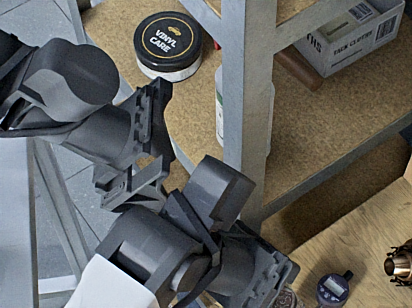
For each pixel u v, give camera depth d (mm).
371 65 1165
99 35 1205
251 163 928
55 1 2499
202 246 733
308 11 762
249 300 843
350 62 1162
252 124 858
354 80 1153
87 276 699
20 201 1123
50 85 723
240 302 842
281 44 777
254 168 943
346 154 1098
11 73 778
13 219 1110
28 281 1064
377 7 1188
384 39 1169
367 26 1111
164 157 795
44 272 2055
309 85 1071
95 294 691
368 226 1127
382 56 1172
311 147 1100
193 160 1094
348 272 1082
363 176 1371
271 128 1051
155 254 703
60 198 1509
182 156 1116
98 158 819
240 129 856
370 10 1170
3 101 750
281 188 1070
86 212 2136
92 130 792
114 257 715
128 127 813
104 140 801
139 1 1236
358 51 1151
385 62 1167
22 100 765
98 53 736
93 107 724
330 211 1340
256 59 764
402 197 1148
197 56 1138
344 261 1102
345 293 1051
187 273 715
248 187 780
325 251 1110
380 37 1157
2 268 1074
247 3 687
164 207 769
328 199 1351
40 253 2081
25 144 1169
